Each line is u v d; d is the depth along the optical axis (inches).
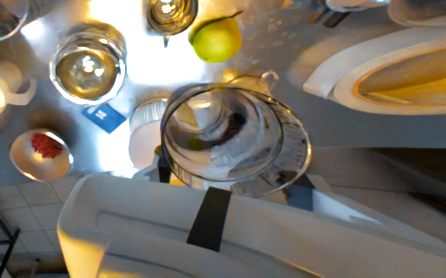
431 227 59.40
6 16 20.72
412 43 16.32
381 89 18.88
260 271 2.40
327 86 17.60
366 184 57.35
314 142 21.11
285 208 6.09
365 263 5.29
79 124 24.55
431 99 17.76
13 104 24.90
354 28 17.45
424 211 58.14
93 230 6.23
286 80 19.17
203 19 18.12
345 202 6.64
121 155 25.39
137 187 7.36
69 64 20.08
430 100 17.71
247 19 17.69
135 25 19.14
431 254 5.54
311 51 18.14
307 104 19.78
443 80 18.39
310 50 18.12
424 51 16.30
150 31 19.14
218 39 16.18
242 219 5.90
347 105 17.81
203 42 16.75
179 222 6.07
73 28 20.12
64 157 25.86
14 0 19.90
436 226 59.15
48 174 26.02
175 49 19.44
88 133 24.86
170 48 19.47
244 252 5.40
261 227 5.71
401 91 18.61
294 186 7.12
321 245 5.45
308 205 7.21
